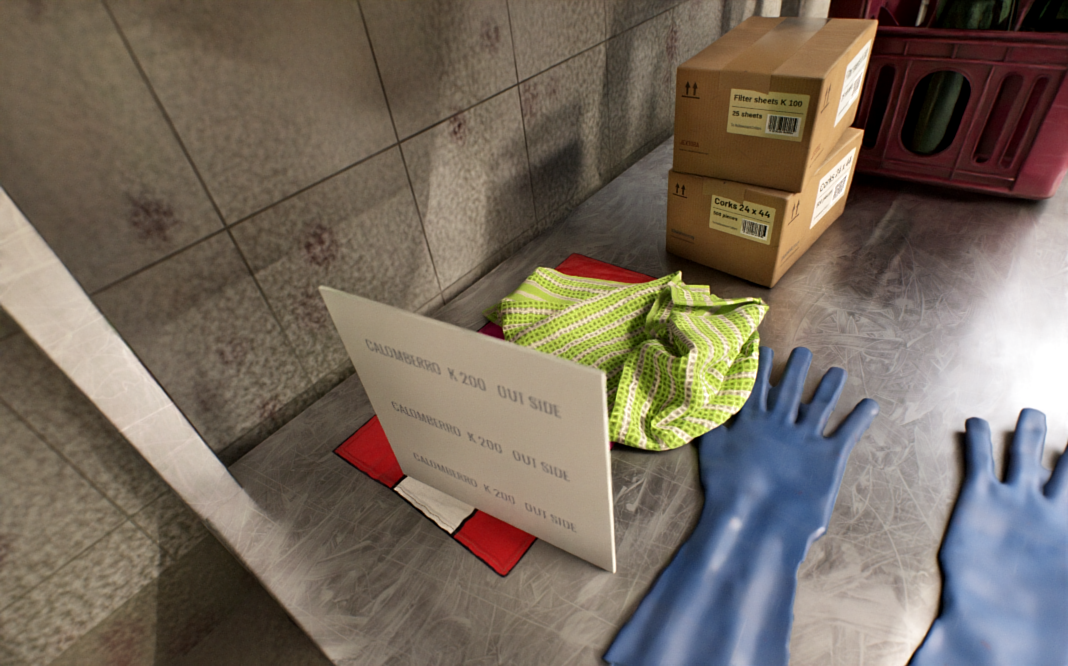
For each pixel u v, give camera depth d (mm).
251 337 550
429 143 637
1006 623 342
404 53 573
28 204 388
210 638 628
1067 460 413
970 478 416
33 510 455
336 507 471
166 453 432
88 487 482
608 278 671
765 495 426
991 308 560
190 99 441
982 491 408
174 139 442
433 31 590
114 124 410
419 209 658
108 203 423
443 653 374
